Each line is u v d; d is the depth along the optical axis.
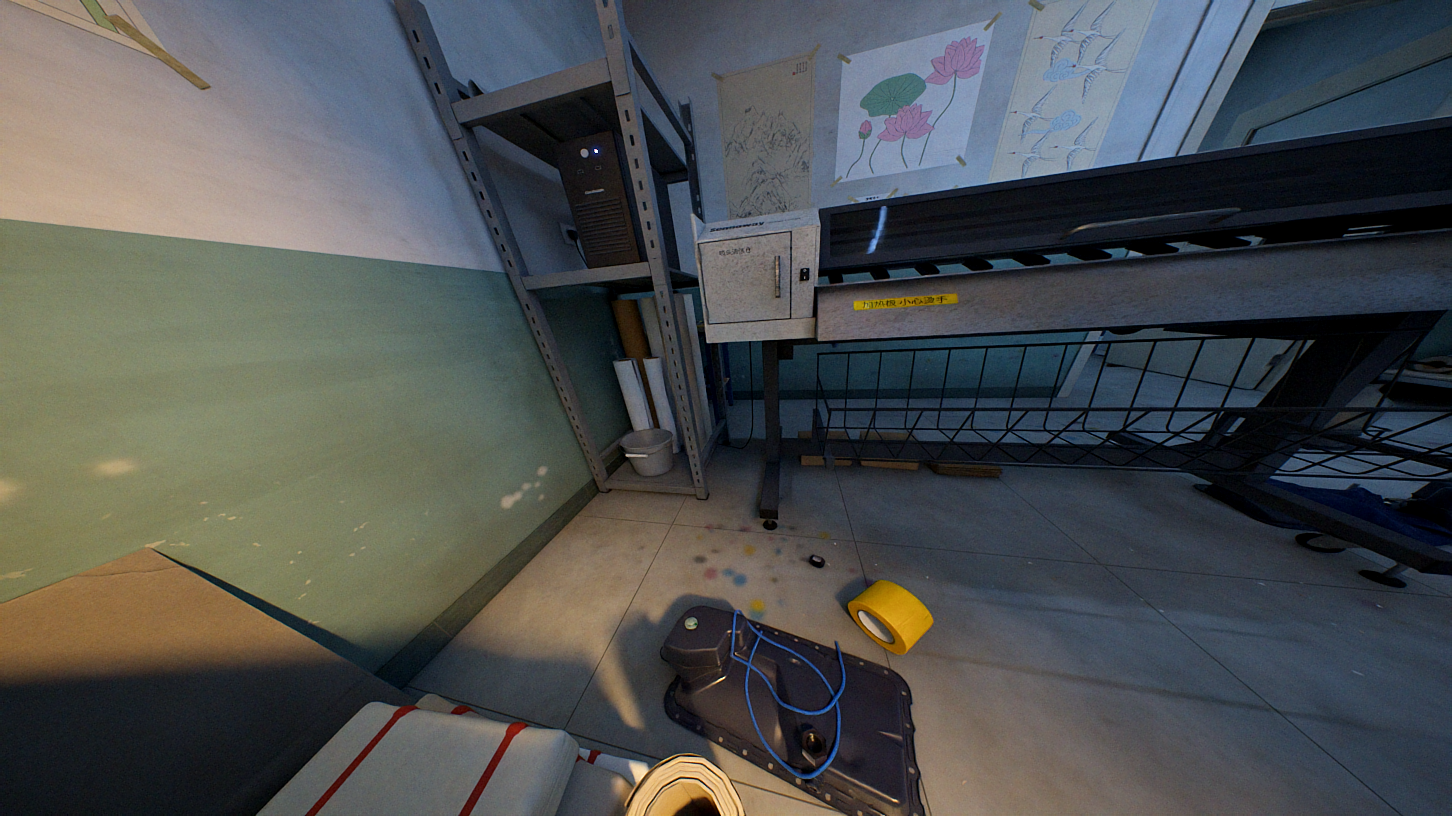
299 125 0.519
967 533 0.950
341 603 0.569
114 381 0.376
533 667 0.676
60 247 0.348
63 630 0.344
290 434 0.510
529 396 0.980
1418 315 0.672
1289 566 0.767
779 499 1.077
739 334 0.819
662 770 0.210
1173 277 0.564
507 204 0.903
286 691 0.469
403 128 0.659
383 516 0.627
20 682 0.322
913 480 1.241
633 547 1.002
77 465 0.357
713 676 0.608
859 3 1.350
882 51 1.406
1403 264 0.496
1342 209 0.524
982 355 1.973
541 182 1.027
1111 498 1.052
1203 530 0.893
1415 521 0.830
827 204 1.736
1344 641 0.608
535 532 0.997
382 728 0.378
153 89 0.400
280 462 0.500
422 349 0.693
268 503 0.488
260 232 0.481
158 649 0.389
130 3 0.385
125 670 0.369
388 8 0.634
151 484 0.399
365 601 0.601
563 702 0.609
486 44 0.839
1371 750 0.471
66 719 0.338
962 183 1.579
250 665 0.445
